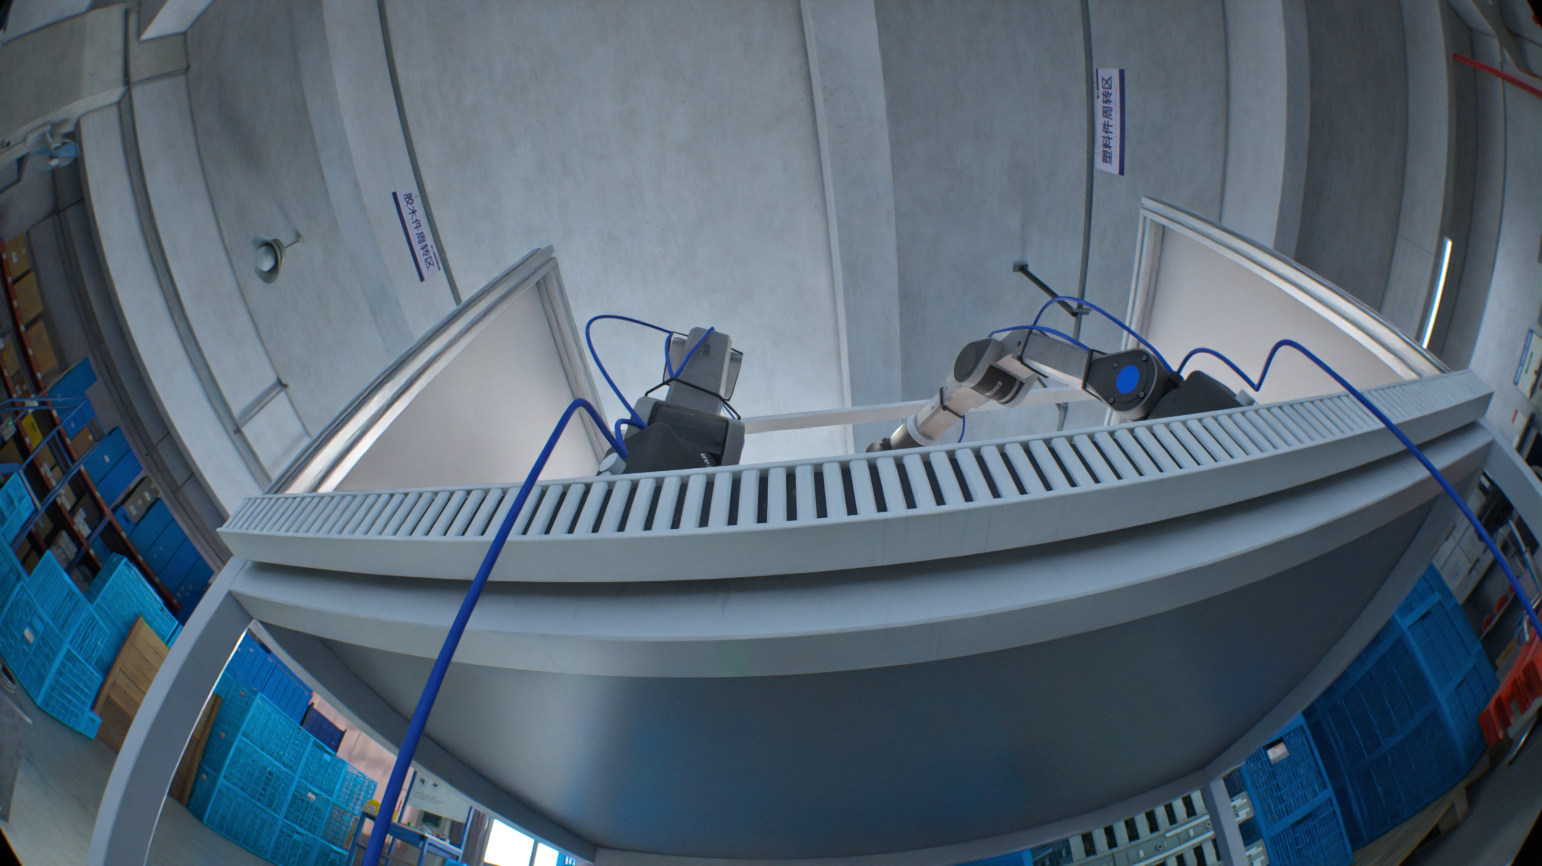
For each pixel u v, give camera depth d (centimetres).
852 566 22.3
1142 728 41.1
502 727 39.1
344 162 184.5
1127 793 61.6
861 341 239.1
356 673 37.2
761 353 299.4
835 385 309.9
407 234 175.9
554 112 223.6
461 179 240.3
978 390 66.7
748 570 22.5
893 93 218.2
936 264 266.6
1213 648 32.0
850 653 22.1
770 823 53.3
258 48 170.2
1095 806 63.6
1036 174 234.9
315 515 25.5
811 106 223.9
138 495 275.8
